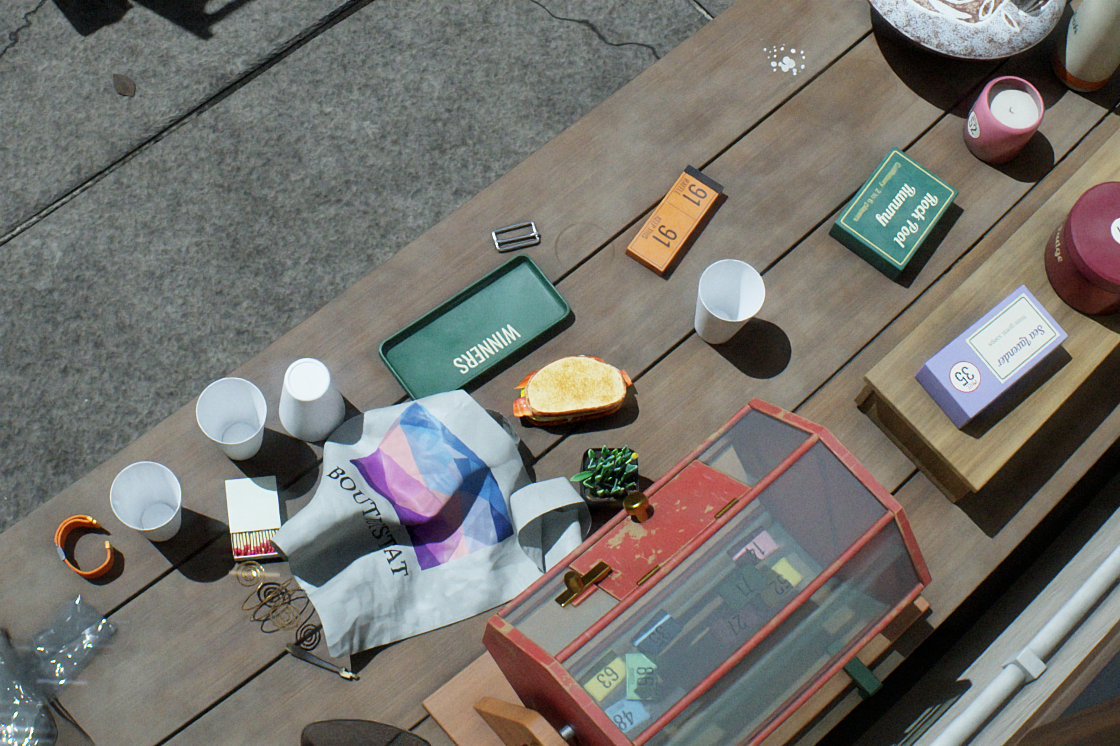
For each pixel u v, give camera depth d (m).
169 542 1.545
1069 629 1.239
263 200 2.579
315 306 2.480
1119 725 0.767
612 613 1.228
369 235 2.551
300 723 1.448
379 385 1.650
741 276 1.650
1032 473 1.605
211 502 1.571
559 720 1.297
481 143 2.651
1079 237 1.555
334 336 1.679
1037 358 1.534
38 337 2.430
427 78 2.716
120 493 1.500
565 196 1.780
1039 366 1.571
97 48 2.727
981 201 1.788
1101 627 1.168
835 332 1.696
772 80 1.872
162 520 1.555
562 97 2.705
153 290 2.484
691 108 1.847
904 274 1.736
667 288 1.721
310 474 1.593
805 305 1.713
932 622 1.515
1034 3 1.786
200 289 2.488
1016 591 1.858
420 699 1.466
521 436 1.623
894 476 1.604
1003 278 1.626
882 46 1.903
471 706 1.447
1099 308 1.583
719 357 1.677
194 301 2.476
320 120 2.666
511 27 2.779
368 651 1.492
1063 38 1.852
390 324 1.689
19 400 2.370
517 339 1.679
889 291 1.724
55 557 1.530
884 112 1.851
